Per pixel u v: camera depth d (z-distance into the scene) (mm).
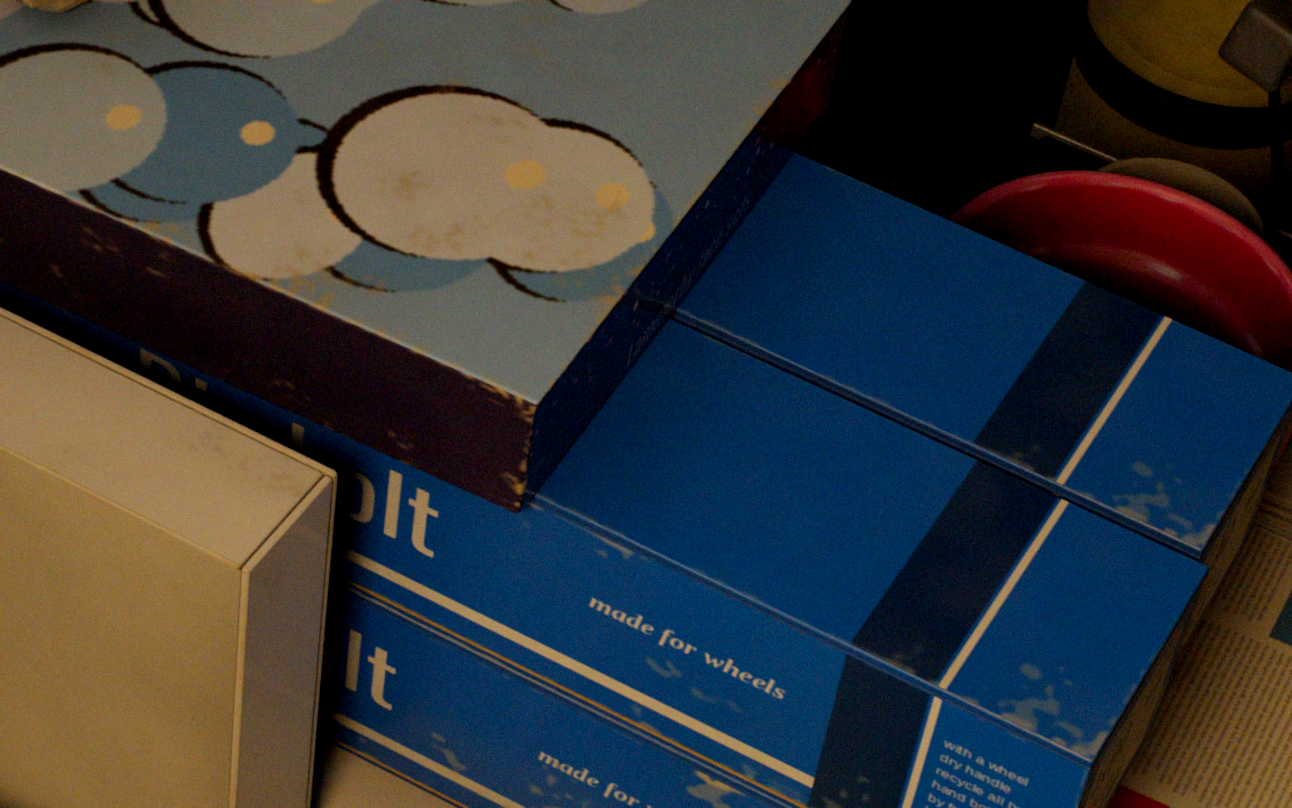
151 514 911
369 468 984
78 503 994
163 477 921
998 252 1049
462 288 945
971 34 2671
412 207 966
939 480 978
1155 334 1031
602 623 975
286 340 948
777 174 1062
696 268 1013
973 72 2693
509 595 988
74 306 981
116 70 993
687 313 1014
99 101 982
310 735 1005
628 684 986
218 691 1017
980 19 2658
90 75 990
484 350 929
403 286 943
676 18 1039
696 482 966
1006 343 1021
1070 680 930
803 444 982
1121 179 1246
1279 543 1303
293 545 923
